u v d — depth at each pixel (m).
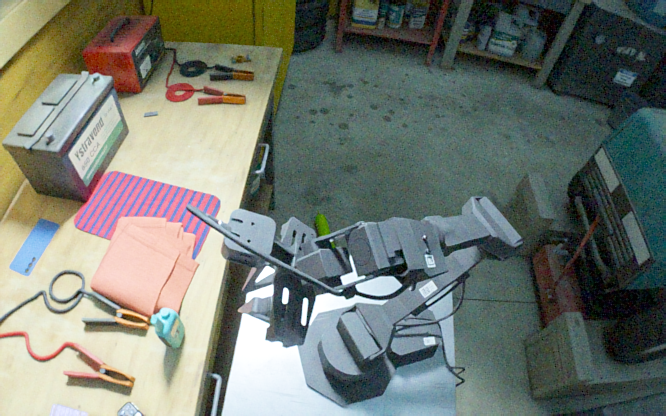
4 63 0.701
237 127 1.019
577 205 1.358
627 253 1.094
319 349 0.744
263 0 1.329
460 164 2.276
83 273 0.728
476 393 1.488
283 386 0.728
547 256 1.689
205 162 0.936
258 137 1.023
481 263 1.876
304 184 2.065
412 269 0.369
